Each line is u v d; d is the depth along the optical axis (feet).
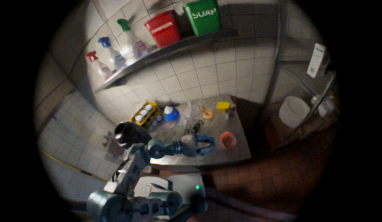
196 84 2.409
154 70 2.142
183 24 1.362
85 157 2.360
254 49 1.540
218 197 2.813
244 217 1.840
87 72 2.012
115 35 1.398
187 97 2.762
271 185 2.252
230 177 3.233
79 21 0.833
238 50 1.636
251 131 4.022
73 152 1.923
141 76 2.266
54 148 1.219
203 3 0.716
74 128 2.209
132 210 0.436
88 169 2.289
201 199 2.436
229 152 1.538
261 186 2.433
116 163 3.771
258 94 2.449
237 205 2.305
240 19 1.147
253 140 3.930
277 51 1.344
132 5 0.985
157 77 2.304
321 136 1.955
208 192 3.085
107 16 1.015
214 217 2.234
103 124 3.671
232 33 0.876
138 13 1.134
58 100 1.630
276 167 2.622
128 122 1.620
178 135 2.183
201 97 2.731
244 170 3.202
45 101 1.099
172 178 3.288
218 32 0.896
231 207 2.332
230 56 1.769
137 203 0.535
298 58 1.309
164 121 2.665
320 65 0.599
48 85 1.182
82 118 2.640
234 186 2.906
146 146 1.062
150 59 1.209
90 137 2.854
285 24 0.889
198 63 1.976
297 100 1.689
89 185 2.006
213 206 2.590
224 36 0.923
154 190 1.323
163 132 2.393
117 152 4.058
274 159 2.886
